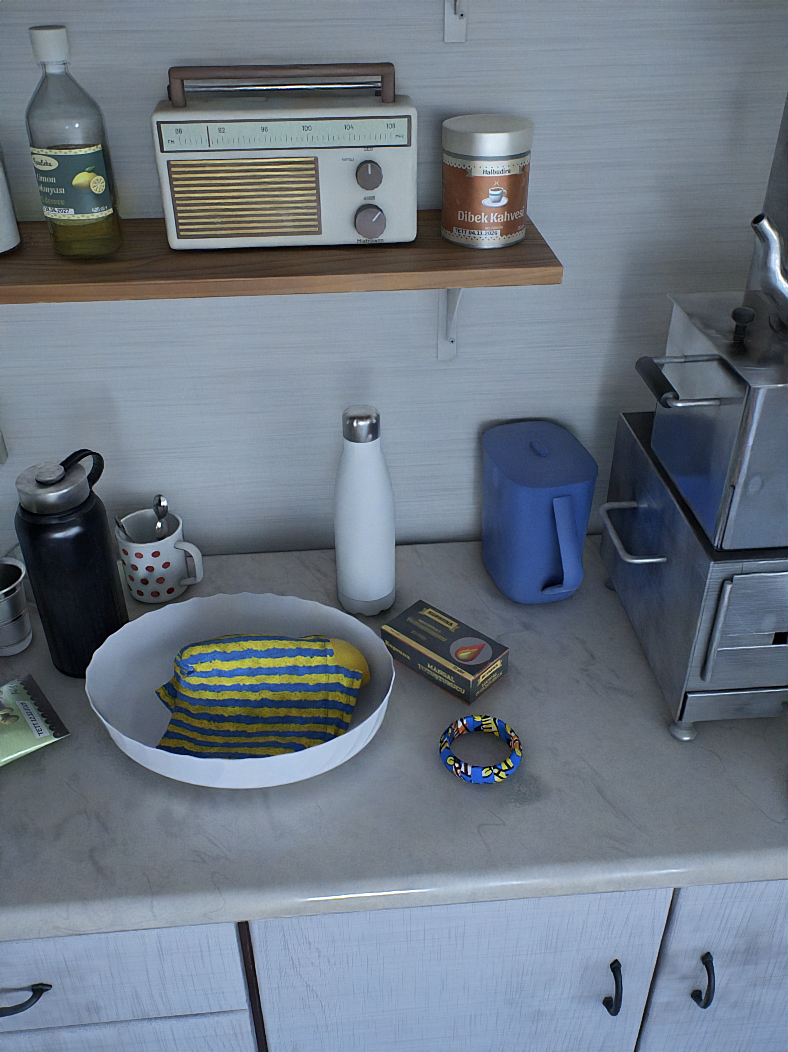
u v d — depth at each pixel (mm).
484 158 875
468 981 949
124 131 966
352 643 1046
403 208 900
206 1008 937
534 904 886
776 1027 1047
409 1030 991
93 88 942
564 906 892
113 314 1072
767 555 843
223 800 915
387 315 1099
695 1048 1059
